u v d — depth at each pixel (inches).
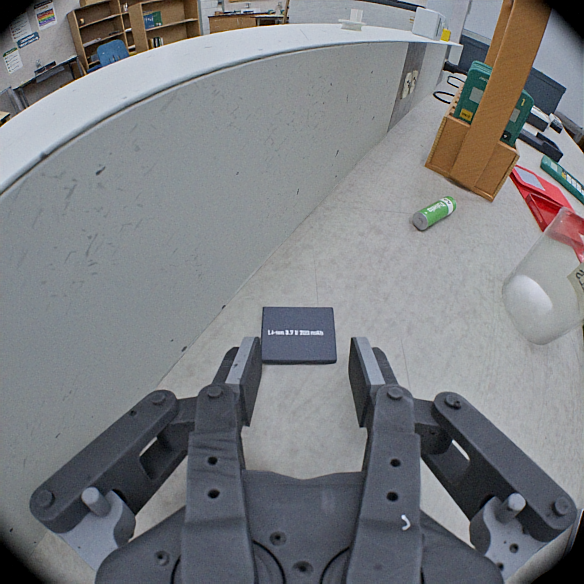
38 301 2.06
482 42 27.05
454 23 24.83
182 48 3.72
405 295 6.40
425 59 10.70
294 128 4.70
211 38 4.44
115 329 3.33
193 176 3.30
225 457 2.11
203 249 4.34
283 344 5.40
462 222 8.07
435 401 2.89
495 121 6.50
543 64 30.85
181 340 5.08
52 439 2.74
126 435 2.42
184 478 4.08
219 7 170.39
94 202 2.23
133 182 2.54
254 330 5.81
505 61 4.78
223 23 134.45
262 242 6.12
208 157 3.33
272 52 3.03
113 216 2.53
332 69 4.52
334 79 4.82
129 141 2.21
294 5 38.38
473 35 27.95
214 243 4.53
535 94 27.58
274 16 112.95
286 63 3.40
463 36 28.28
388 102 8.92
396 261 6.97
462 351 5.60
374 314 6.10
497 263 7.16
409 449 2.09
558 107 35.57
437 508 3.74
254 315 6.00
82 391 3.11
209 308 5.49
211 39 4.31
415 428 2.86
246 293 6.30
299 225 7.55
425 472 4.19
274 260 6.85
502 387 5.06
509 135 6.98
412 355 5.56
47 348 2.34
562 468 3.67
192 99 2.55
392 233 7.54
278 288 6.40
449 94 17.91
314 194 7.36
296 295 6.31
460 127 7.77
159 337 4.38
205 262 4.58
